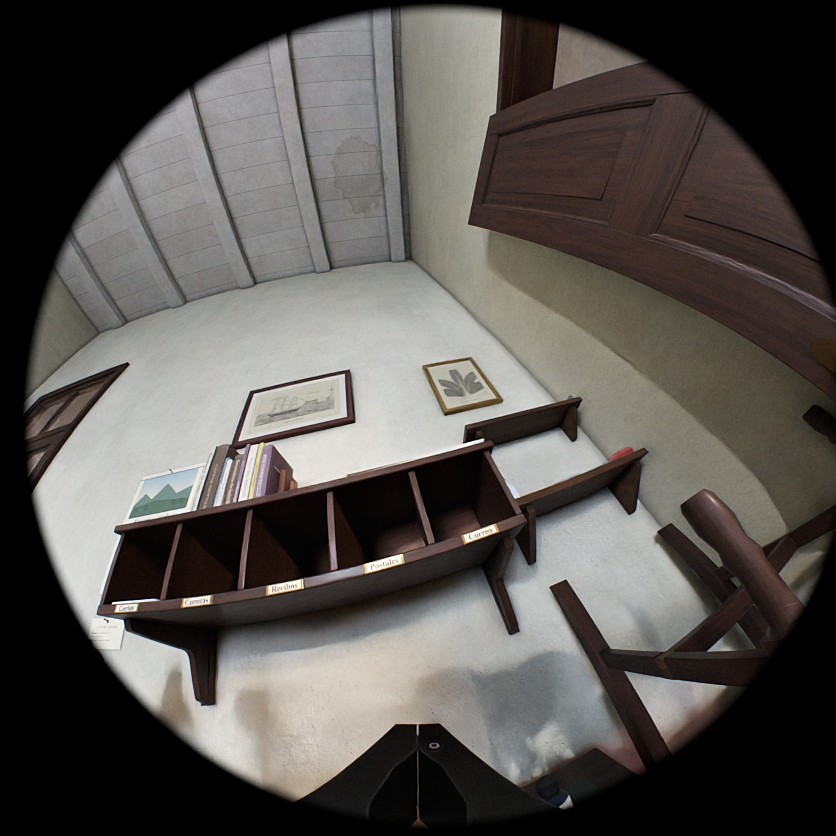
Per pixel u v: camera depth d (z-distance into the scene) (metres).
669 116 0.266
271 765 0.261
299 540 0.515
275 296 2.006
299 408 0.934
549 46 0.549
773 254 0.214
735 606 0.221
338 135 1.710
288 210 2.033
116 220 1.409
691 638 0.210
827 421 0.211
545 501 0.545
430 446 0.820
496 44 0.567
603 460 0.767
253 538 0.353
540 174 0.597
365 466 0.765
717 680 0.133
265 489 0.472
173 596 0.276
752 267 0.245
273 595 0.287
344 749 0.302
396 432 0.864
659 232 0.367
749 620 0.304
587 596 0.496
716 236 0.280
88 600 0.390
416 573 0.400
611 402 0.708
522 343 1.105
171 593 0.275
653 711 0.311
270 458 0.528
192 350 1.372
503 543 0.385
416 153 1.710
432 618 0.482
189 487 0.682
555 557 0.566
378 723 0.340
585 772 0.227
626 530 0.599
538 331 0.973
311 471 0.749
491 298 1.268
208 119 1.246
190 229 1.791
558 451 0.798
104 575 0.450
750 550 0.123
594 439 0.809
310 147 1.711
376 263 2.675
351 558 0.401
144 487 0.667
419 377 1.087
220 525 0.385
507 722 0.339
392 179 2.058
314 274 2.468
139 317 2.083
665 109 0.265
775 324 0.231
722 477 0.423
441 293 1.862
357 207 2.222
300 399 0.971
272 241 2.178
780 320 0.224
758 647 0.274
